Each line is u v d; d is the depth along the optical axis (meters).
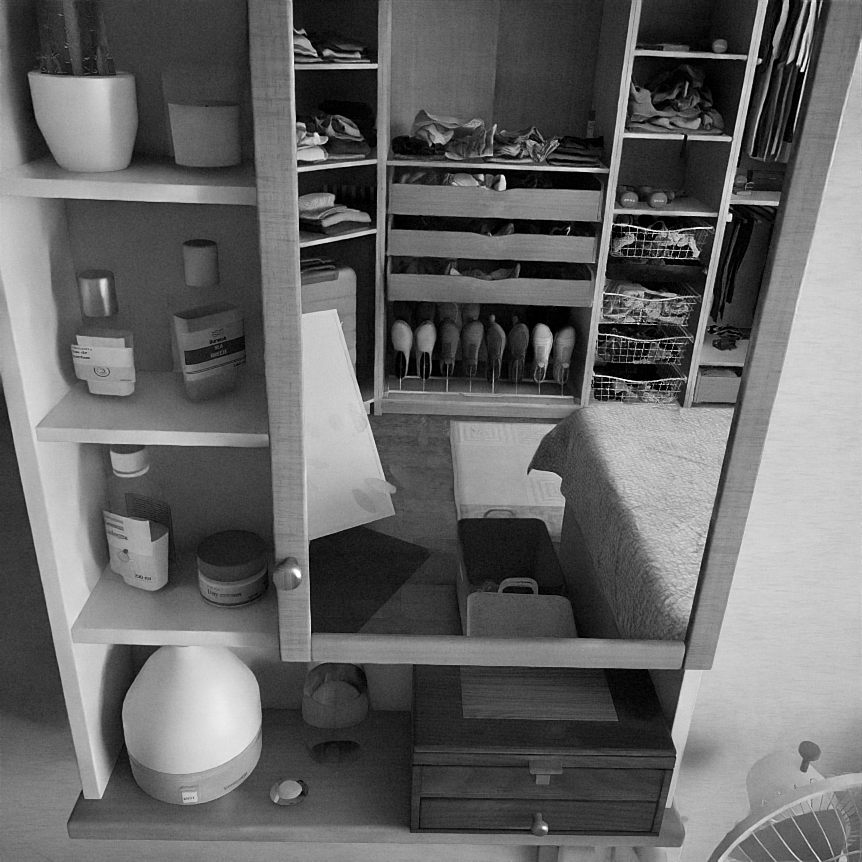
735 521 0.649
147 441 0.638
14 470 0.789
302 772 0.835
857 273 0.719
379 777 0.834
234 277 0.702
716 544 0.658
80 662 0.735
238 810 0.793
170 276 0.701
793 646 0.896
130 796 0.802
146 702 0.763
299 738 0.874
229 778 0.792
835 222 0.699
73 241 0.687
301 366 0.589
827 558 0.847
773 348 0.588
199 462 0.778
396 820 0.790
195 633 0.714
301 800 0.802
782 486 0.809
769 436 0.785
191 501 0.796
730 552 0.662
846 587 0.863
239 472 0.783
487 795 0.759
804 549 0.842
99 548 0.773
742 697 0.926
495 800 0.761
